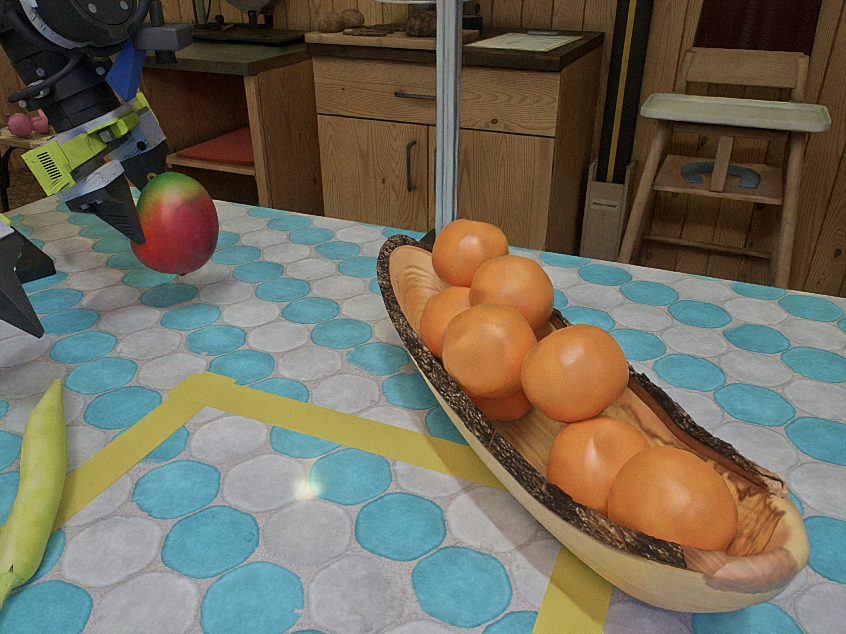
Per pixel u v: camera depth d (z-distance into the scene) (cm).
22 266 71.2
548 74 171.6
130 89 55.2
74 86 53.0
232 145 238.3
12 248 44.0
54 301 67.6
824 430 49.6
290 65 215.6
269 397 53.3
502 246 51.4
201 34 236.5
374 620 35.8
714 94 206.3
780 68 180.5
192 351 59.3
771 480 32.4
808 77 194.8
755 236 219.3
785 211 167.5
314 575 38.4
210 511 42.7
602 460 36.0
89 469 46.1
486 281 46.4
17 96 48.4
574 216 222.9
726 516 31.0
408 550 39.9
